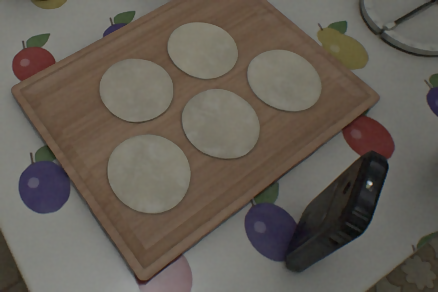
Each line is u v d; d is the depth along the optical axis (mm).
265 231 412
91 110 472
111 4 563
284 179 439
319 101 480
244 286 387
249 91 486
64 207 423
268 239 408
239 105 474
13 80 500
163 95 480
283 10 560
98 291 384
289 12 558
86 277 390
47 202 425
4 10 556
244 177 433
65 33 537
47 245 404
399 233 412
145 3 564
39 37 533
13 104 483
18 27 541
